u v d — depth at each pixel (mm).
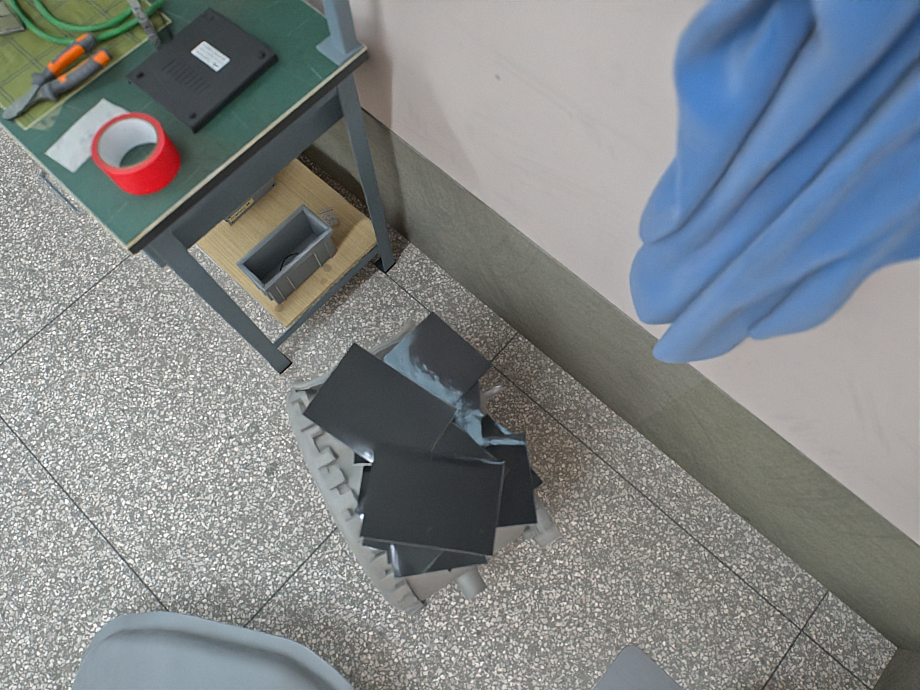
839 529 1185
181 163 912
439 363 1035
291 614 1447
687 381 1178
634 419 1535
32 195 1817
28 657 1418
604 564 1480
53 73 945
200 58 955
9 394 1621
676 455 1515
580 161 910
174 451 1571
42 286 1721
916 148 467
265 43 985
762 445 1155
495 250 1369
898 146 476
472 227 1364
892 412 828
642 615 1444
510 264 1367
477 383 1027
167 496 1535
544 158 972
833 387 880
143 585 1468
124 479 1549
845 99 508
